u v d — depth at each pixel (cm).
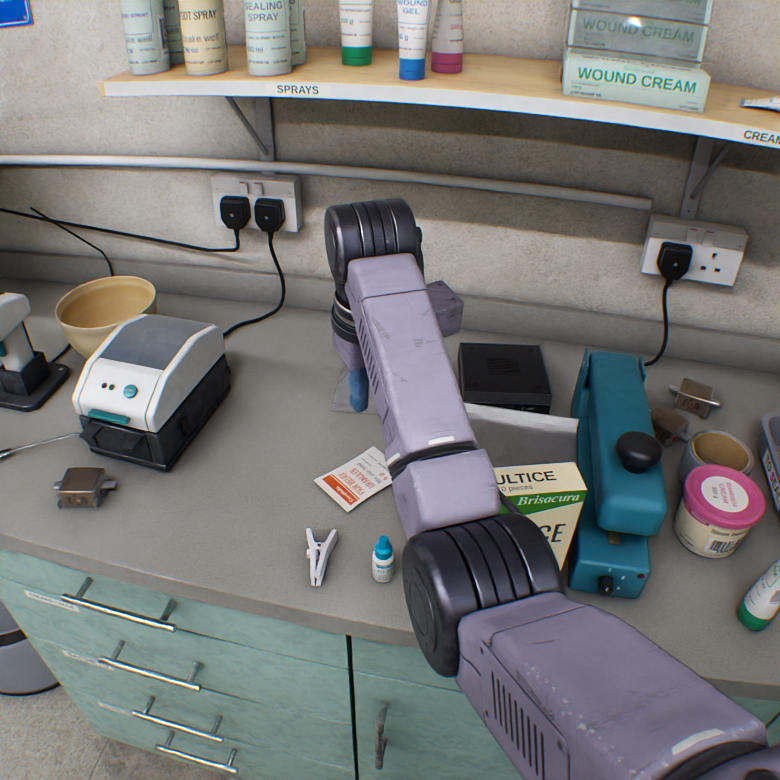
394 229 53.5
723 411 94.6
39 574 86.5
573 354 105.9
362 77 70.1
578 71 63.6
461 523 44.8
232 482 82.6
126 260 119.2
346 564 72.8
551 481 61.1
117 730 124.0
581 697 25.8
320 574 69.4
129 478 82.8
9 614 136.1
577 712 24.9
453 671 39.1
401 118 93.2
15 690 143.4
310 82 68.6
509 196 97.1
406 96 67.4
